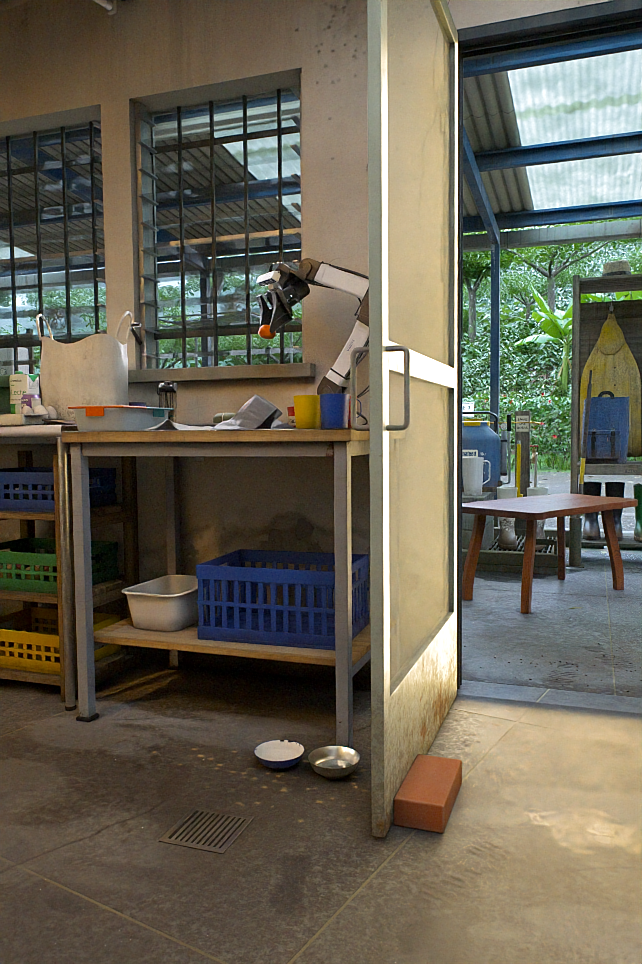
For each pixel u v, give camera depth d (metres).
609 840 1.565
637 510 4.821
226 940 1.269
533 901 1.366
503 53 2.391
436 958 1.221
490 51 2.366
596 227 5.305
